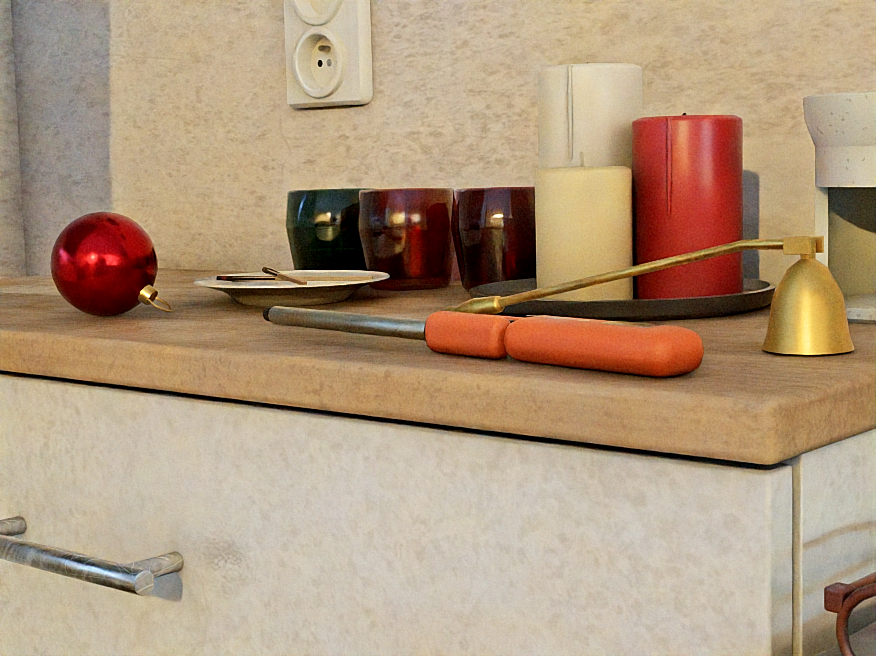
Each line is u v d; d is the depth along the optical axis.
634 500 0.551
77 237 0.814
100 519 0.763
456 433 0.604
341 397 0.628
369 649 0.647
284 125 1.154
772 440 0.502
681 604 0.542
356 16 1.081
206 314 0.839
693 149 0.776
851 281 0.780
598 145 0.818
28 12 1.351
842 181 0.717
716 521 0.529
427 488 0.616
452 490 0.608
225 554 0.703
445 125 1.051
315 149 1.136
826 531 0.545
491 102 1.023
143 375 0.712
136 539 0.745
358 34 1.082
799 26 0.873
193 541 0.717
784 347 0.611
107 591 0.765
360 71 1.085
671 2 0.925
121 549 0.754
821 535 0.542
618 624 0.561
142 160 1.268
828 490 0.544
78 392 0.764
